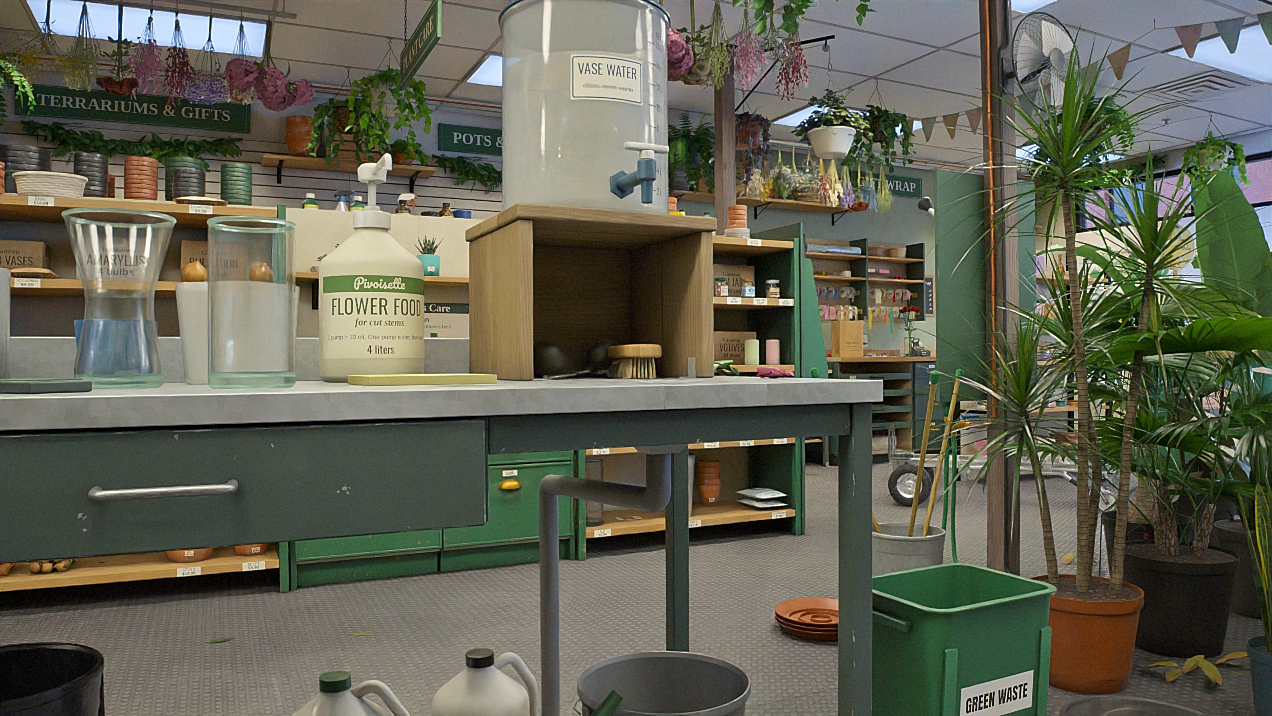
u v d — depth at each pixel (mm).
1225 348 2265
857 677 1194
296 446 873
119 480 803
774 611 3046
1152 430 2470
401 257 1277
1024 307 3528
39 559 773
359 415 897
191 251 3394
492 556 3752
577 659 2569
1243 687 2224
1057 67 3157
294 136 5692
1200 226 3066
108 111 5434
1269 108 6258
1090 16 4611
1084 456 2252
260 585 3412
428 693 2300
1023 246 3529
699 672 1498
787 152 7769
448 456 942
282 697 2260
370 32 4841
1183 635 2456
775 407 1143
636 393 1037
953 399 2620
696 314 1416
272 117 5888
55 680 986
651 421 1063
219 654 2590
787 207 7654
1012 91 3372
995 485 3383
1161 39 4925
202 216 3257
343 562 3479
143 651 2603
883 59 5346
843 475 1212
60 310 3350
